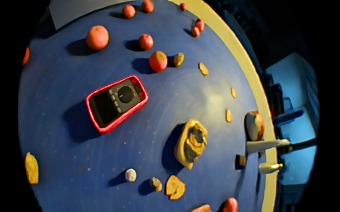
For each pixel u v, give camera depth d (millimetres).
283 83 6298
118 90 194
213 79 454
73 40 188
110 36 253
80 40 200
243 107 584
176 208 219
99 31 183
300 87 4723
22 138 71
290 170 4064
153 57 260
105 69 225
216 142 351
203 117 348
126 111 191
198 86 379
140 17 339
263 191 571
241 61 826
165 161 243
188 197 243
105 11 265
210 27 724
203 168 293
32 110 101
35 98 109
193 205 243
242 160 392
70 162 138
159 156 240
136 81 222
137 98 212
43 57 128
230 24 1351
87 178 149
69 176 129
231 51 818
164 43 356
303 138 3946
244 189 393
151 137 243
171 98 301
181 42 412
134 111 223
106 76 223
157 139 249
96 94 165
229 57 718
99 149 179
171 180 232
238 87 625
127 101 196
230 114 447
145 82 273
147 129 243
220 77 502
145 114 251
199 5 587
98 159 173
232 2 3249
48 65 138
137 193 191
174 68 342
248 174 442
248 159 472
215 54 565
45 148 110
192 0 554
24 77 86
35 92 110
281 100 1133
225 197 311
